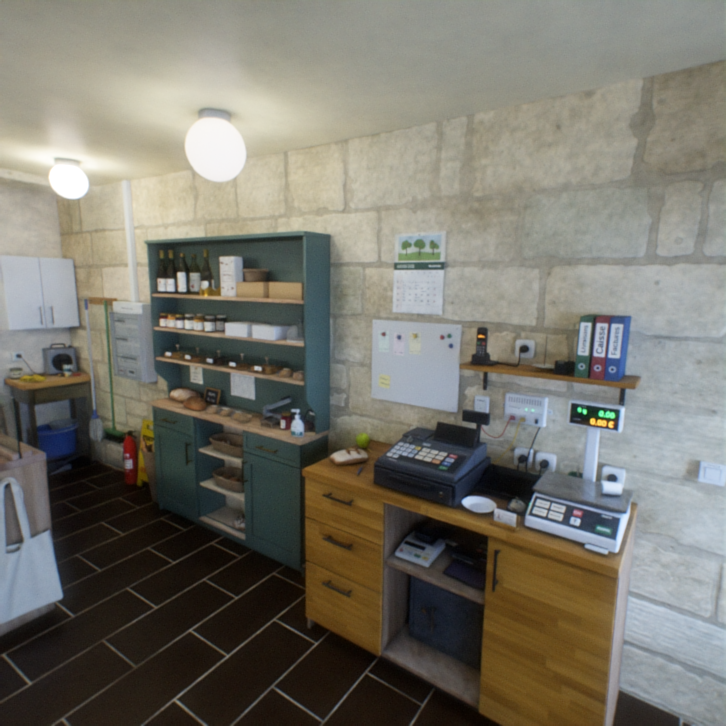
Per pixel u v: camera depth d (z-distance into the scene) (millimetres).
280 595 2817
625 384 1860
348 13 1446
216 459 3606
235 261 3120
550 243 2138
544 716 1835
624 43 1620
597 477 2157
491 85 1945
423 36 1570
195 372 3732
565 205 2083
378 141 2566
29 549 2507
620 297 2010
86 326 4660
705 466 1904
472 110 2215
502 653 1899
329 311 2895
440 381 2522
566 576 1713
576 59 1728
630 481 2085
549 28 1522
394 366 2674
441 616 2268
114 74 1914
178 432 3528
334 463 2459
